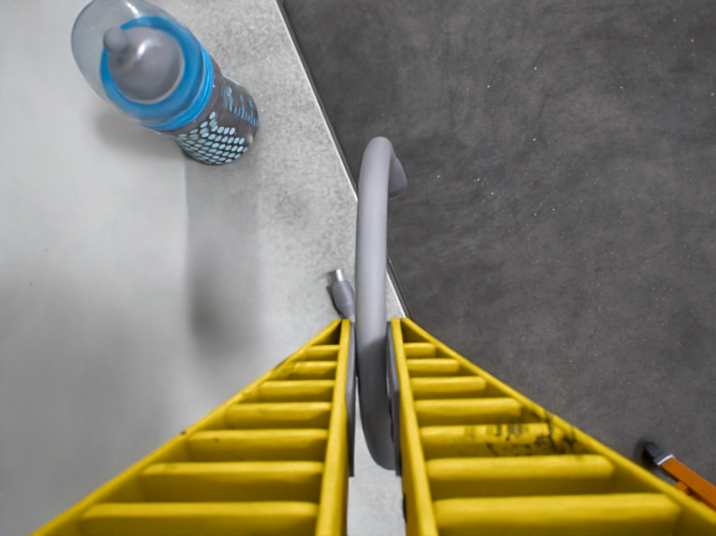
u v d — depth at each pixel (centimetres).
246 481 7.4
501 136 124.8
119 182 39.6
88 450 39.9
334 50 128.7
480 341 125.4
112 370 39.7
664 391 121.3
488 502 6.6
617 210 122.3
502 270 124.9
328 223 38.0
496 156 124.9
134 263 39.5
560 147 123.5
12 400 40.5
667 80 121.1
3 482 40.6
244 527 6.6
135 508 6.6
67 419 40.0
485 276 125.3
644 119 121.6
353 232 37.8
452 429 8.2
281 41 38.3
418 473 7.1
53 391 40.1
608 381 122.5
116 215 39.6
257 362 38.5
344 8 128.4
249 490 7.4
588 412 123.0
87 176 39.8
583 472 7.3
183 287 39.1
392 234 127.4
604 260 122.6
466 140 125.6
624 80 122.0
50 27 40.1
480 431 8.1
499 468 7.3
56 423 40.1
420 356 11.6
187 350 39.1
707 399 120.3
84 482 39.9
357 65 128.1
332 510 6.5
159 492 7.5
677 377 121.0
